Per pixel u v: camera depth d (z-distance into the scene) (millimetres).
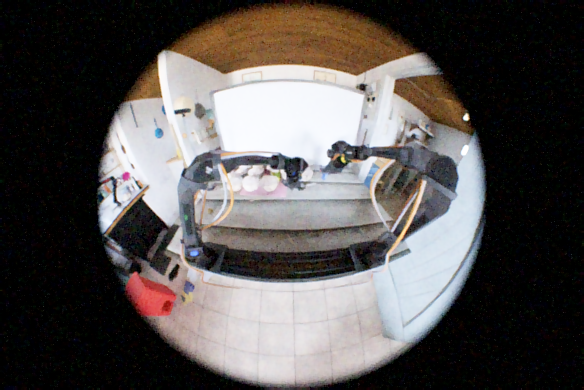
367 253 301
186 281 585
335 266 330
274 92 635
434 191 101
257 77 894
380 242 241
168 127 897
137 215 547
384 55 277
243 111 719
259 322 504
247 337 381
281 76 916
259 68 814
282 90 627
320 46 418
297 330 467
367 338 308
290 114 767
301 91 635
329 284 777
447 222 222
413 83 397
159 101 558
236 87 554
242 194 704
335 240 456
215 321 425
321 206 633
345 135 879
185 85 390
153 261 610
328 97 658
